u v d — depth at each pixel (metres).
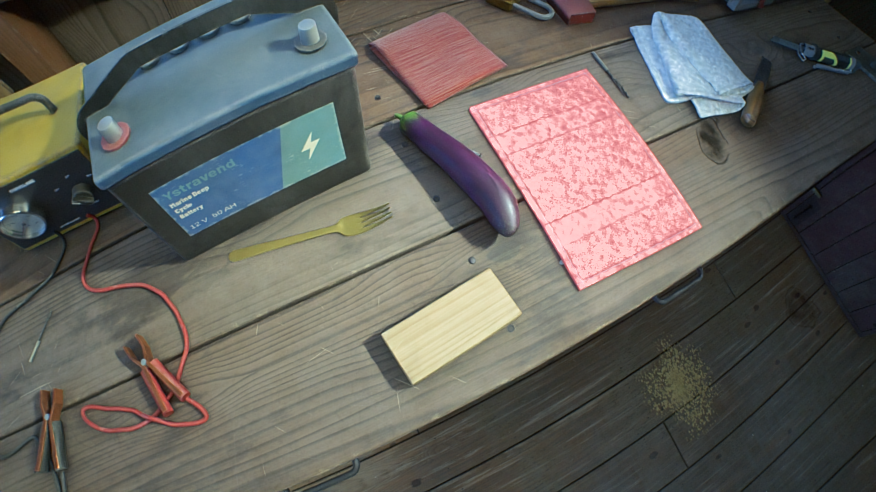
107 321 0.489
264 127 0.413
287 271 0.524
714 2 0.772
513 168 0.582
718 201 0.580
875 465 1.230
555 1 0.703
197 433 0.447
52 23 0.539
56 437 0.416
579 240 0.545
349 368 0.483
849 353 1.391
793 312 1.472
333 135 0.479
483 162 0.542
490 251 0.541
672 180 0.590
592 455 1.269
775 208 0.581
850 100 0.691
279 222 0.548
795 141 0.636
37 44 0.498
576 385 1.353
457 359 0.491
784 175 0.606
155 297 0.505
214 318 0.499
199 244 0.507
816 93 0.690
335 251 0.535
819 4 0.815
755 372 1.367
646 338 1.414
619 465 1.256
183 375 0.471
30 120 0.429
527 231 0.552
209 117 0.363
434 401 0.473
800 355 1.389
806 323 1.438
